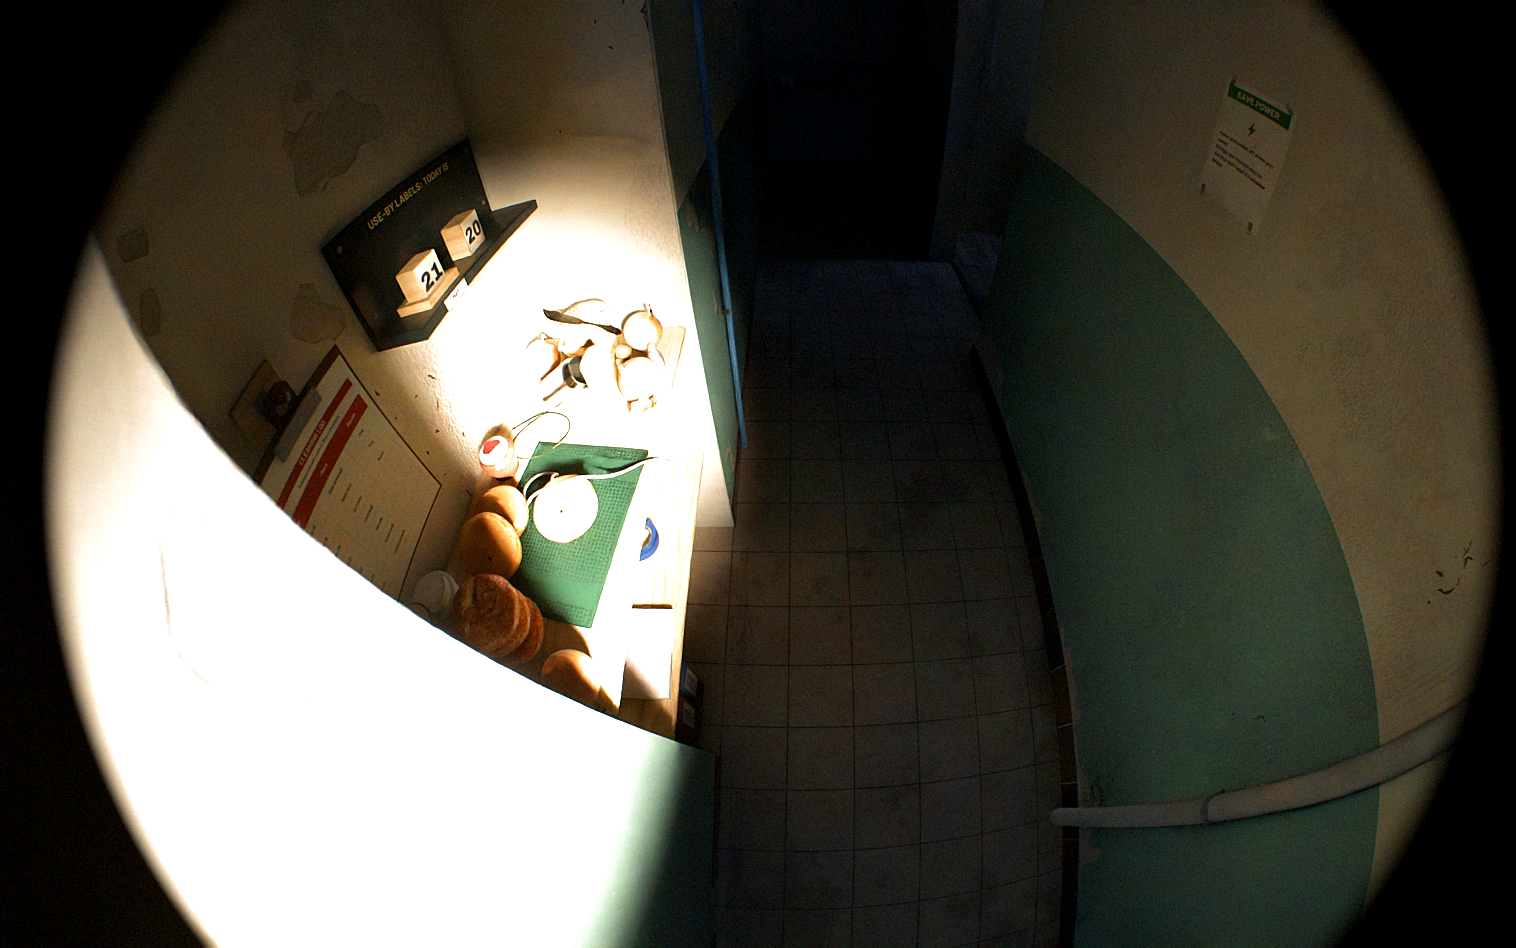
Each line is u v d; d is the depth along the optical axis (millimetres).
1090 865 816
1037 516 1550
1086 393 1200
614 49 501
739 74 1513
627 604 647
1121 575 1019
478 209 660
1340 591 311
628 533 711
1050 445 1448
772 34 2695
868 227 3064
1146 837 647
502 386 858
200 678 58
